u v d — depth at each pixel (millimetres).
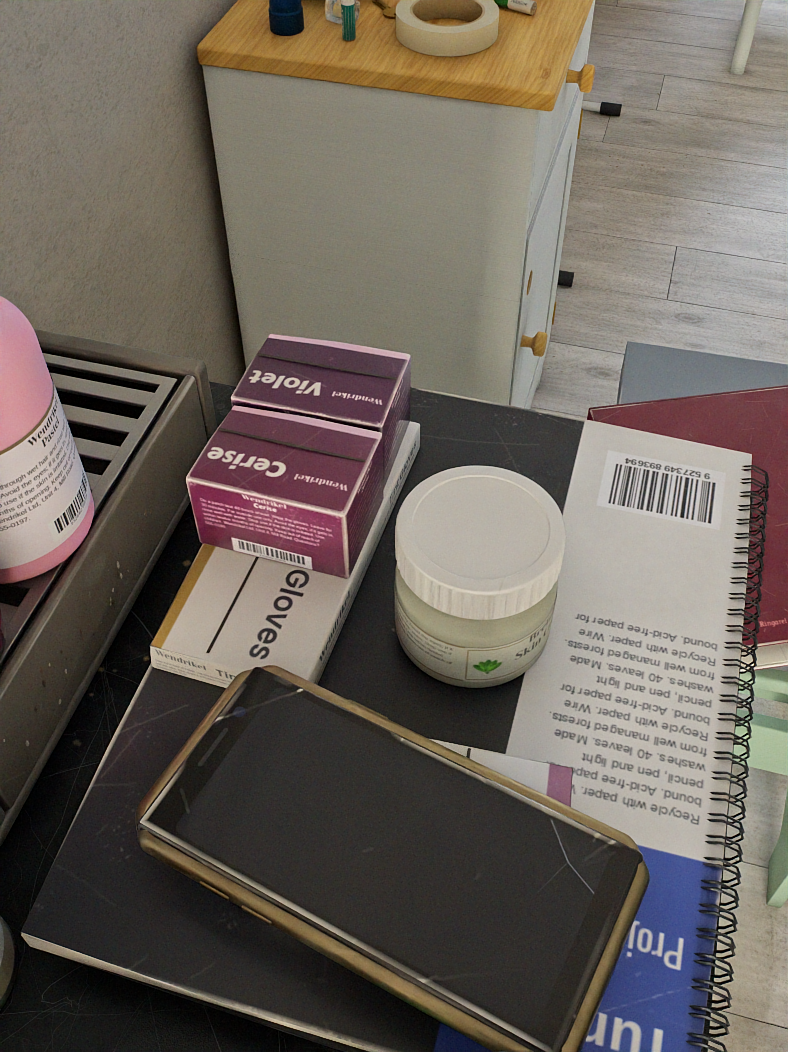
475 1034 297
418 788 344
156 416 466
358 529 415
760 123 2547
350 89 1118
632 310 2070
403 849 331
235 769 349
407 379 452
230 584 418
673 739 390
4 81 847
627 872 326
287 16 1121
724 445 847
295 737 357
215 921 347
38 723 401
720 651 416
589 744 389
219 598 414
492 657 385
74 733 434
